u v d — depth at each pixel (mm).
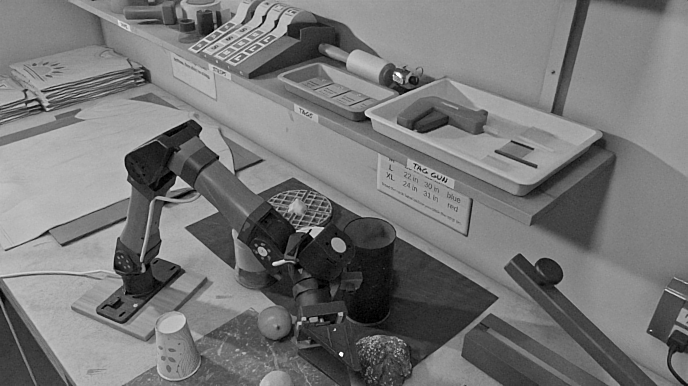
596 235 1058
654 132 912
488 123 1034
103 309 1156
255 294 1232
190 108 2014
